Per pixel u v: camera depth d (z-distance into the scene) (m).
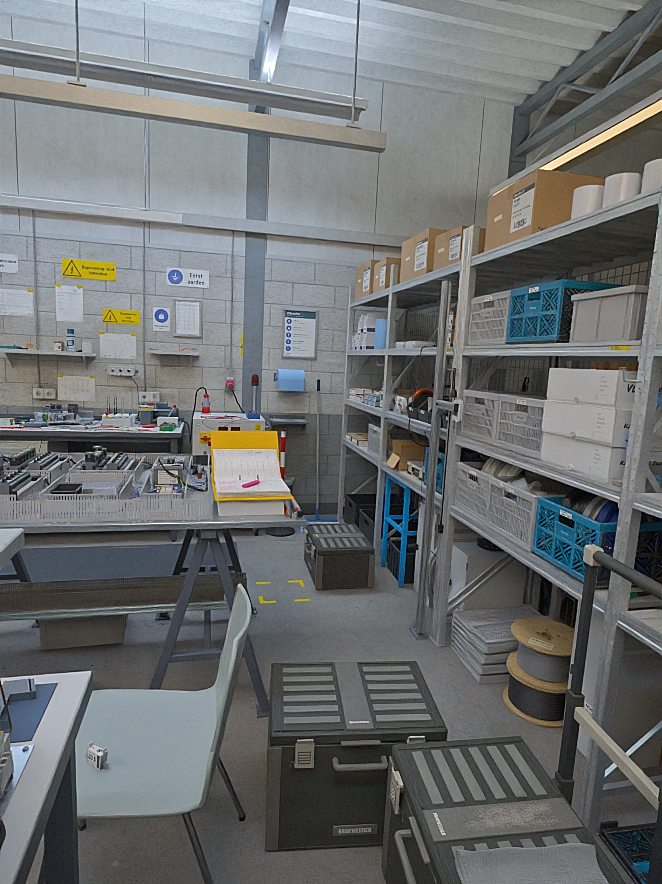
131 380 4.725
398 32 4.065
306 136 2.401
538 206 2.151
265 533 4.670
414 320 5.223
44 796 0.744
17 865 0.642
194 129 4.521
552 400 1.998
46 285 4.457
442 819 1.252
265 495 2.204
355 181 4.887
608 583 1.808
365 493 5.394
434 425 2.851
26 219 4.349
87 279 4.519
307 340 5.014
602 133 3.398
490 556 3.049
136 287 4.615
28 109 4.233
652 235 2.016
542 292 2.087
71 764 0.990
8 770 0.753
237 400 4.961
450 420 2.814
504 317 2.358
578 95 4.911
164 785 1.329
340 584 3.585
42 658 2.634
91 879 1.550
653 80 4.549
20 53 3.436
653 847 1.145
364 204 4.938
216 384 4.895
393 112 4.866
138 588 2.660
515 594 3.128
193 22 4.120
